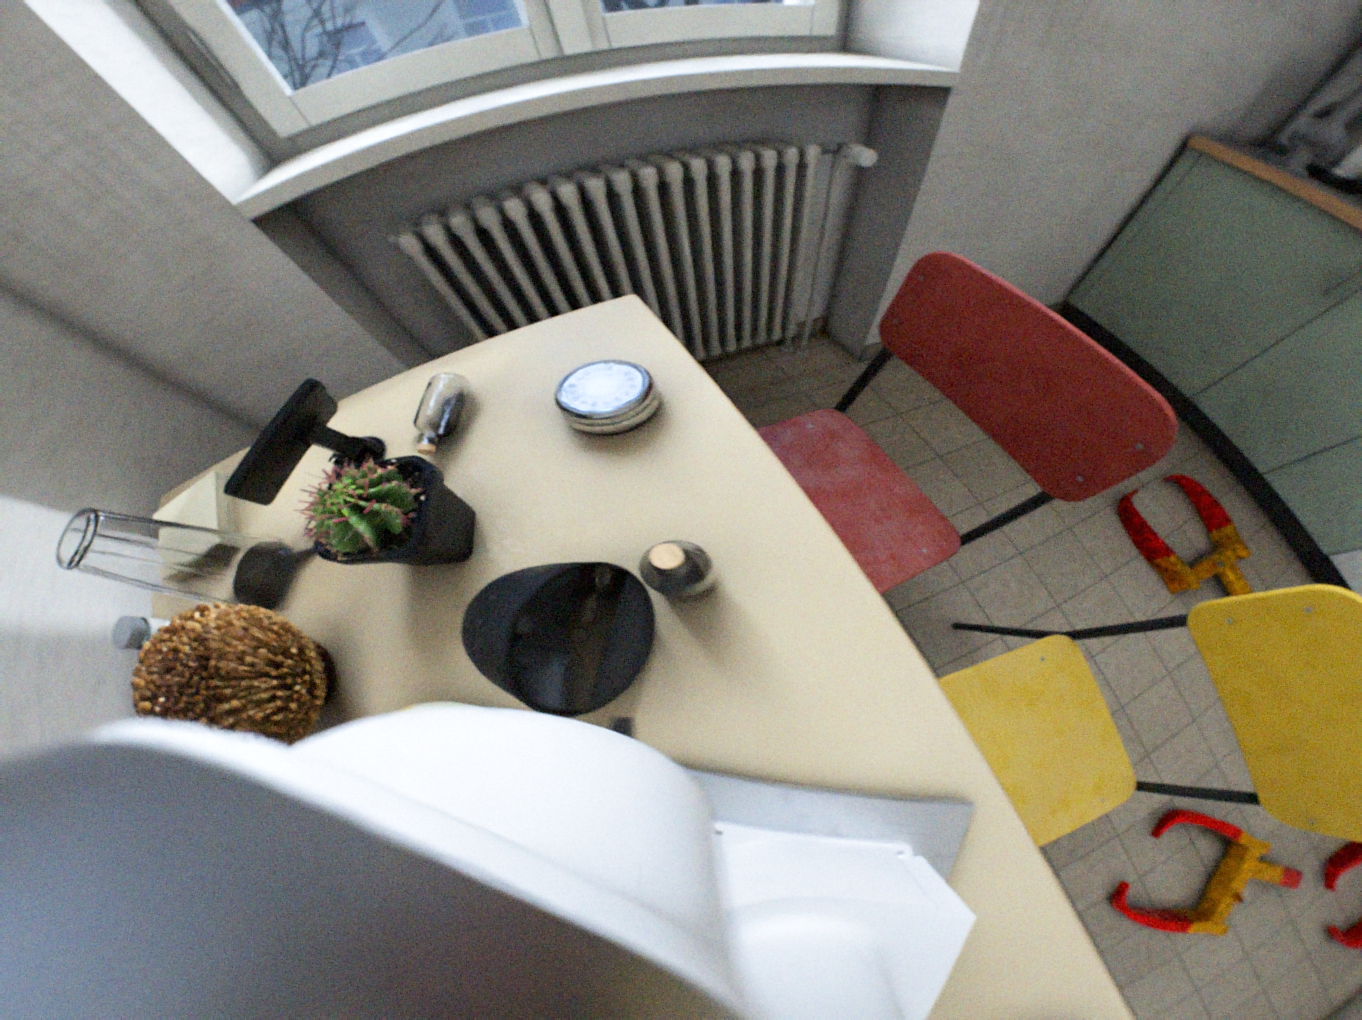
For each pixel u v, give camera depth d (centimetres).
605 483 34.0
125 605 31.6
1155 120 49.3
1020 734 46.2
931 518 60.7
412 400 40.1
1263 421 82.8
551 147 53.2
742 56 44.8
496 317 75.3
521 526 33.0
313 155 36.8
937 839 19.9
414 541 23.8
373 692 27.9
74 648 24.0
